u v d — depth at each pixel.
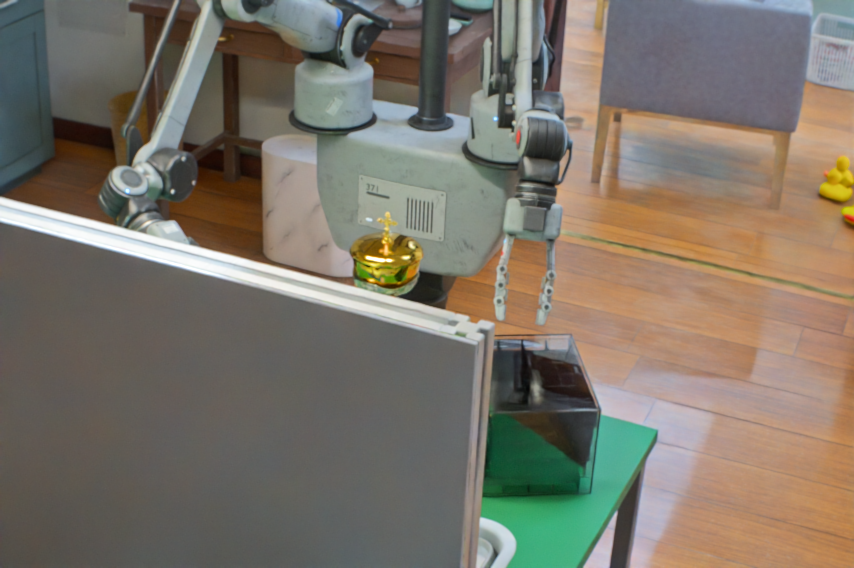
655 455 3.450
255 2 2.206
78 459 1.550
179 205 4.582
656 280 4.286
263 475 1.440
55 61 4.909
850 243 4.618
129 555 1.590
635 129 5.422
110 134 4.952
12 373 1.531
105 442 1.518
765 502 3.297
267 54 3.949
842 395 3.748
